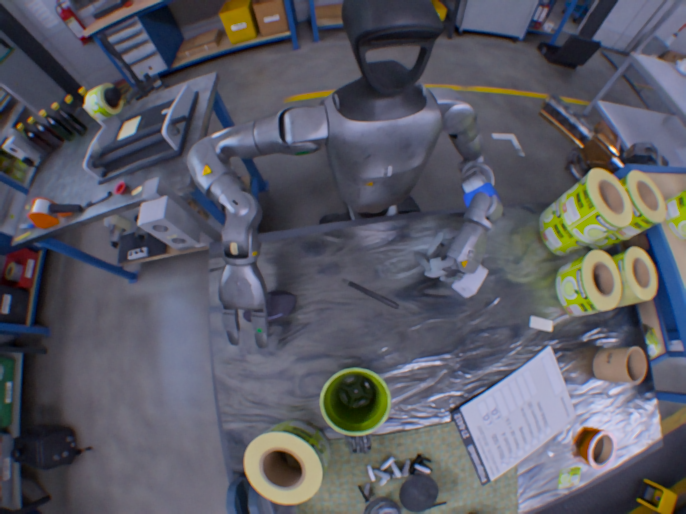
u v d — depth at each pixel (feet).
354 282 1.923
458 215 2.048
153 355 4.470
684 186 1.708
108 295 4.881
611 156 4.139
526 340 1.733
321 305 1.884
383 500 1.356
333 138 1.300
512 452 1.468
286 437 1.315
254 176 4.934
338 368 1.753
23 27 4.208
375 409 1.480
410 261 1.952
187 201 4.544
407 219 2.051
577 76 6.787
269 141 1.315
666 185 1.712
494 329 1.776
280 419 1.655
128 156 2.419
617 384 1.540
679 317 1.368
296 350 1.798
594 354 1.643
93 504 3.376
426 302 1.859
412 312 1.844
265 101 6.309
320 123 1.270
